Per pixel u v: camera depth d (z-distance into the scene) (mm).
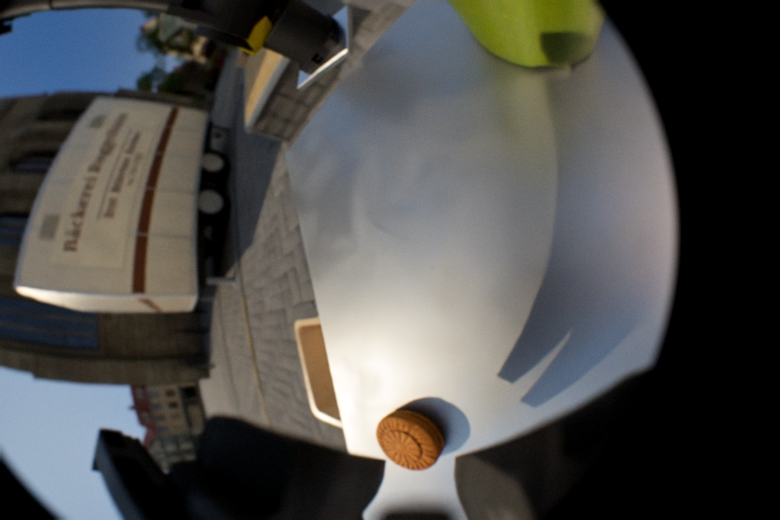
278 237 1358
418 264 93
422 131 90
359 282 125
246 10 88
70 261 1155
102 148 1703
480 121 63
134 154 1970
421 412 74
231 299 2416
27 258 813
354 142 133
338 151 147
